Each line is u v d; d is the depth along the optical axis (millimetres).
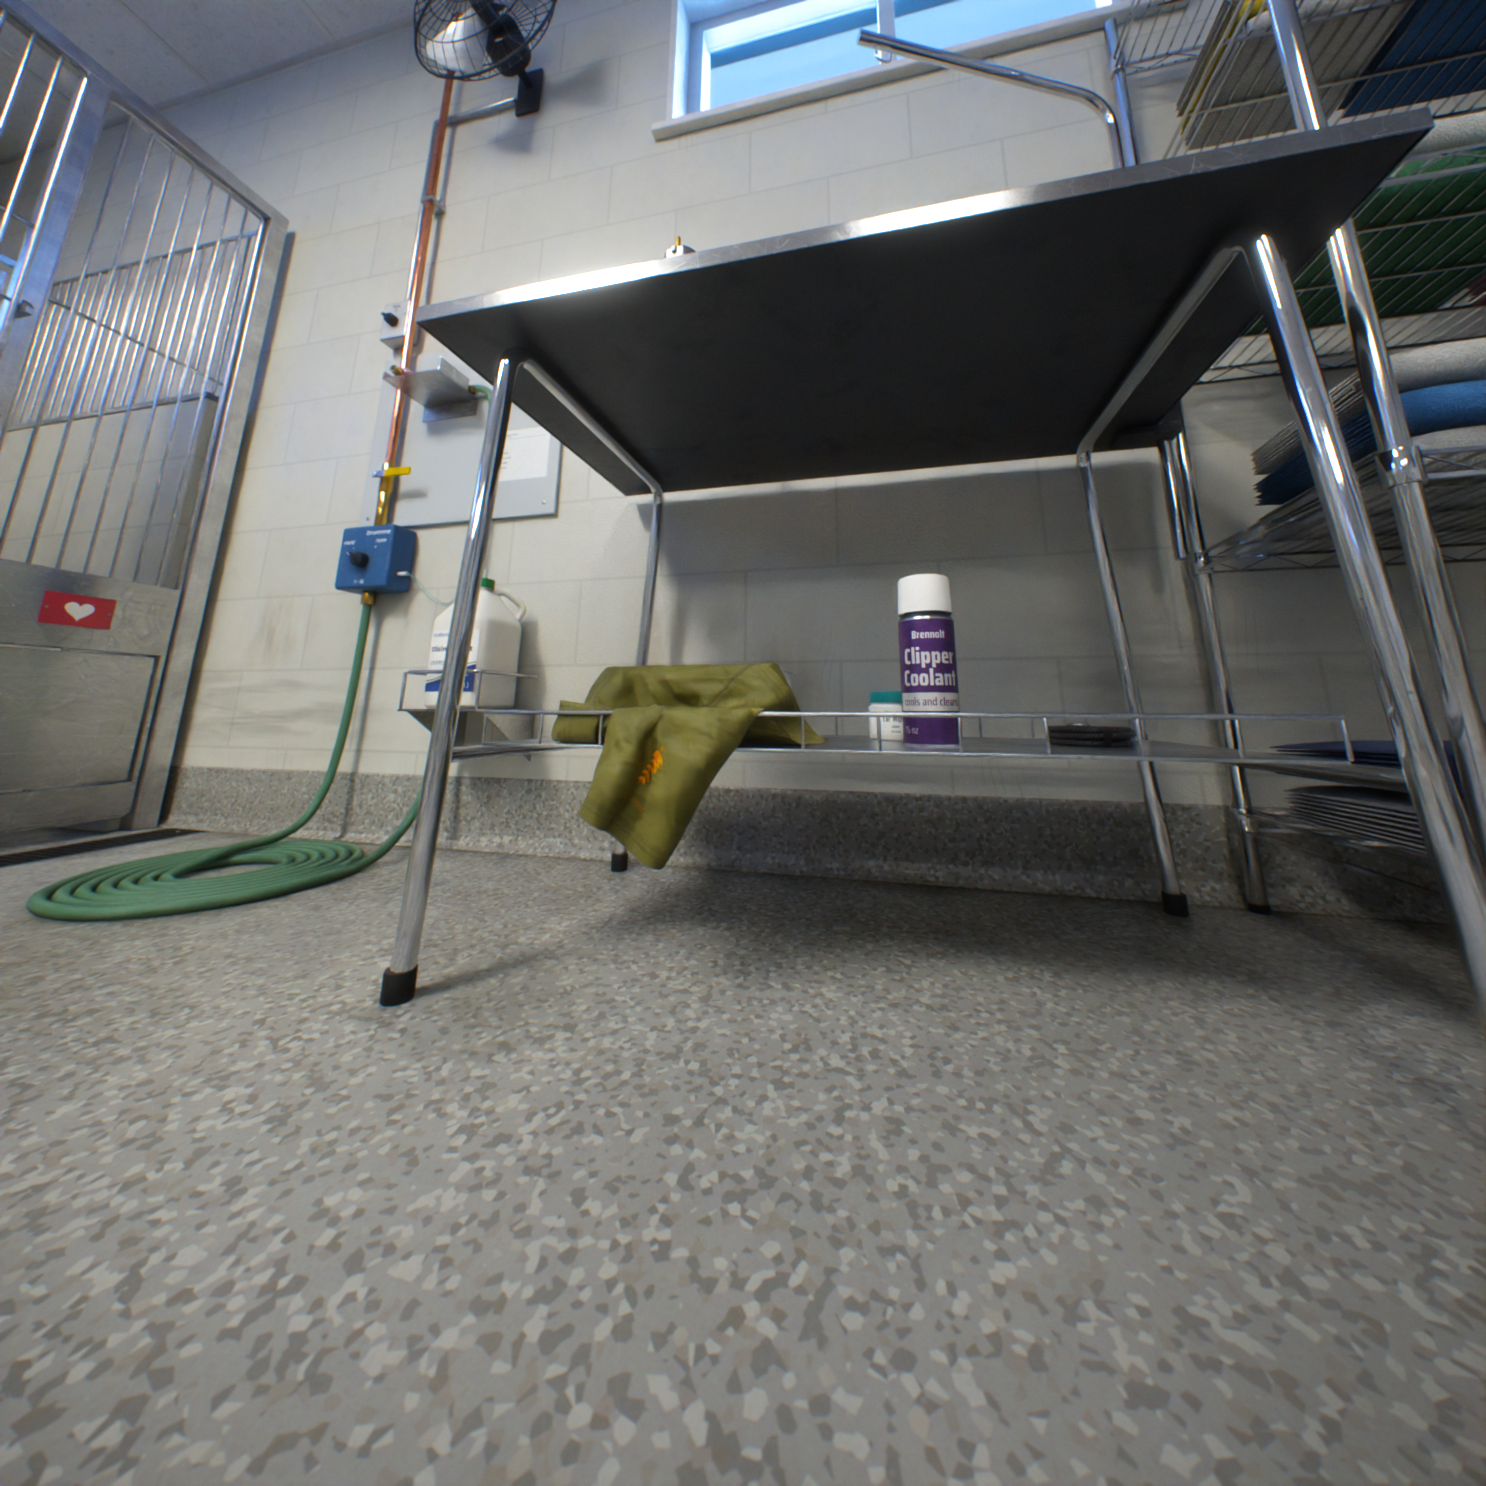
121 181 2142
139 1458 222
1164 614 994
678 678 738
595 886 952
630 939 732
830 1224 326
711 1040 508
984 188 1256
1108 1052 493
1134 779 954
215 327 1816
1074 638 1021
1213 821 913
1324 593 944
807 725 725
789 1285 291
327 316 1697
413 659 1360
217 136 2048
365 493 1491
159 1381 248
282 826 1342
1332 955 695
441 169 1712
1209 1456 225
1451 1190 351
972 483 1125
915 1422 235
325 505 1536
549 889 935
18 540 1664
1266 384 1033
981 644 1057
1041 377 815
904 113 1349
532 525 1359
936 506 1132
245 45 1966
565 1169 364
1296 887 870
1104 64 1248
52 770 1247
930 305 673
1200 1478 218
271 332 1744
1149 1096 436
